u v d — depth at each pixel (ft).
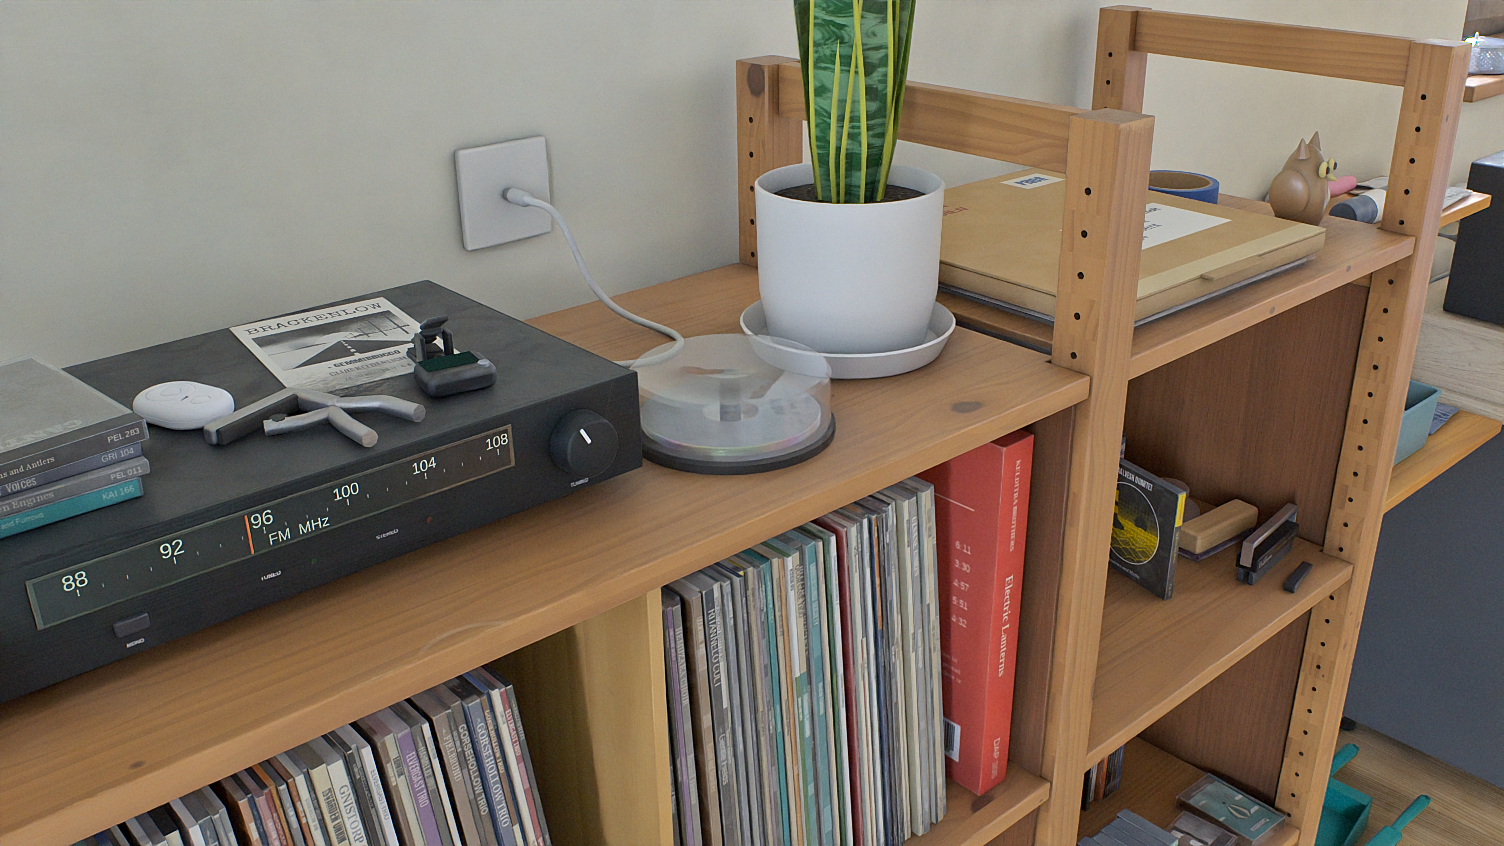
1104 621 4.467
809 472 2.756
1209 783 5.477
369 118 3.287
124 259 2.997
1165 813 5.389
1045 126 3.175
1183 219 4.108
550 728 2.974
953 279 3.736
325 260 3.323
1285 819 5.332
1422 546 7.788
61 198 2.868
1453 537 7.629
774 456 2.766
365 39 3.219
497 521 2.576
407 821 2.347
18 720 2.002
